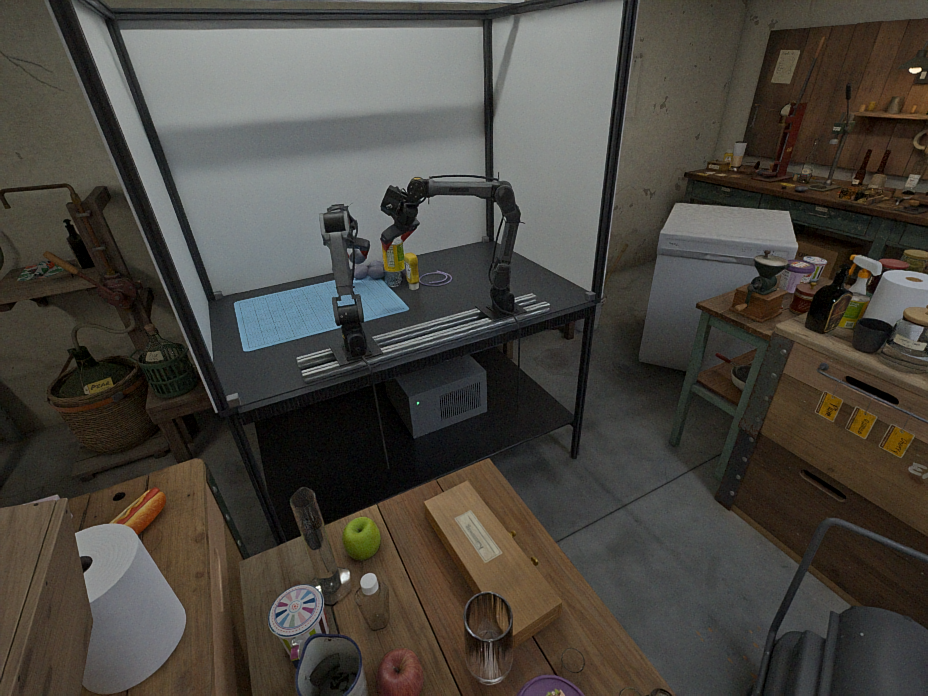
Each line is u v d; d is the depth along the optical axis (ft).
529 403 7.436
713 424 7.937
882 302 4.578
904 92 9.500
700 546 5.975
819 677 3.650
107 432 7.282
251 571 3.061
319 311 5.858
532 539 3.187
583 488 6.857
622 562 5.827
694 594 5.446
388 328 5.420
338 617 2.782
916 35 9.122
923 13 9.044
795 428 5.256
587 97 5.187
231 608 3.178
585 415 8.264
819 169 11.315
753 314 5.811
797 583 4.252
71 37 2.731
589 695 2.392
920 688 3.227
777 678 3.944
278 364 4.840
